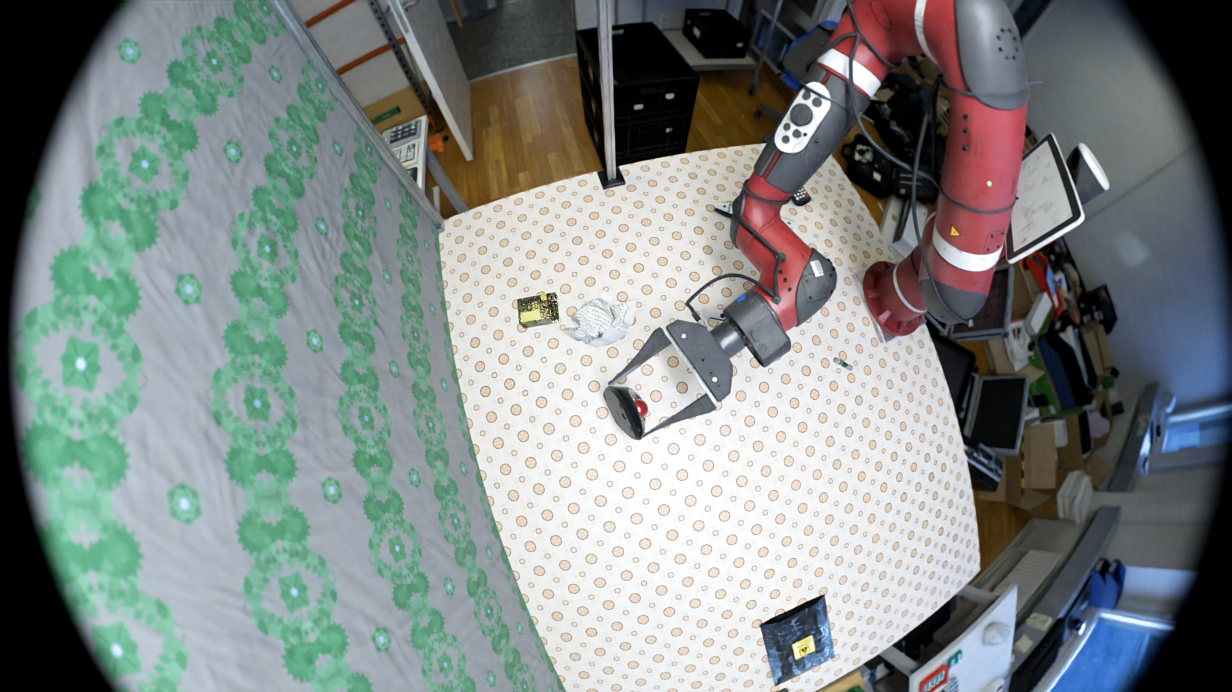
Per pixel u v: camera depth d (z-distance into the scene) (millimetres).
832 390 704
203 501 115
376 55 1416
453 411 635
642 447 678
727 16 1627
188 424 121
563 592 604
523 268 770
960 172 235
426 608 320
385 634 234
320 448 267
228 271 182
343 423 317
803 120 345
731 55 1713
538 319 701
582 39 1279
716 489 657
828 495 649
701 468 668
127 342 75
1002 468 1159
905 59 2186
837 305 753
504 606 509
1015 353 1251
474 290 757
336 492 268
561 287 758
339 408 317
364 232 447
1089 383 1005
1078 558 588
